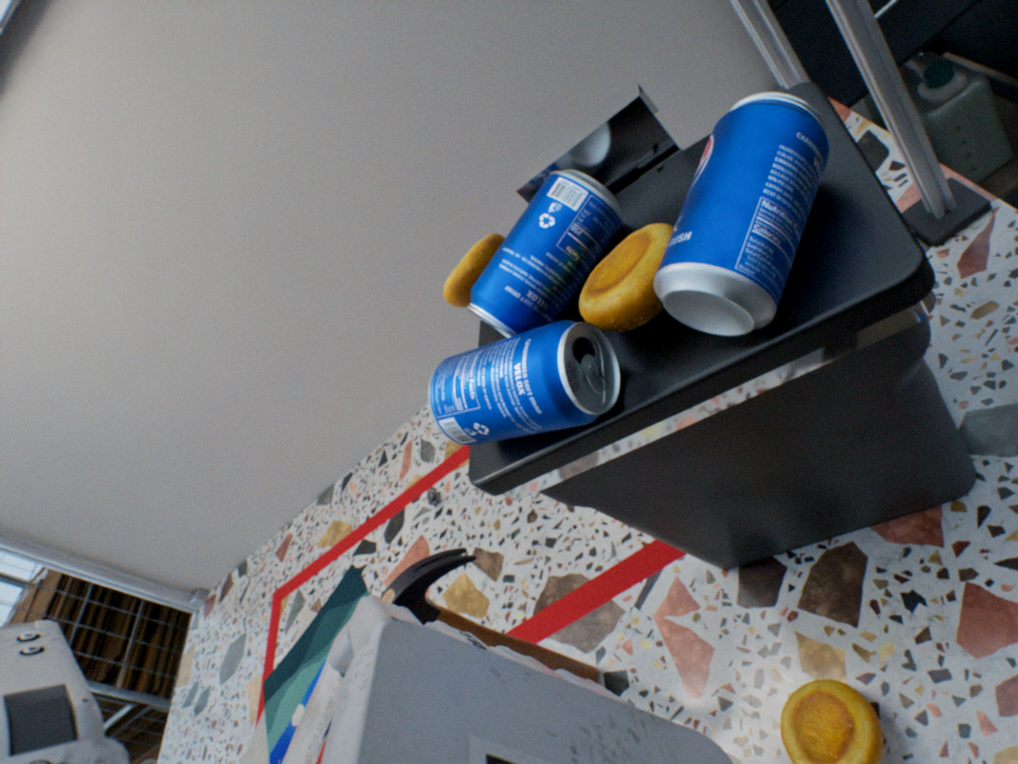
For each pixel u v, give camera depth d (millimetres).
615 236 457
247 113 817
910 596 498
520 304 426
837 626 524
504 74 835
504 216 967
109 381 1048
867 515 523
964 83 1124
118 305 963
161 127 811
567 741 111
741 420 403
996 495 492
